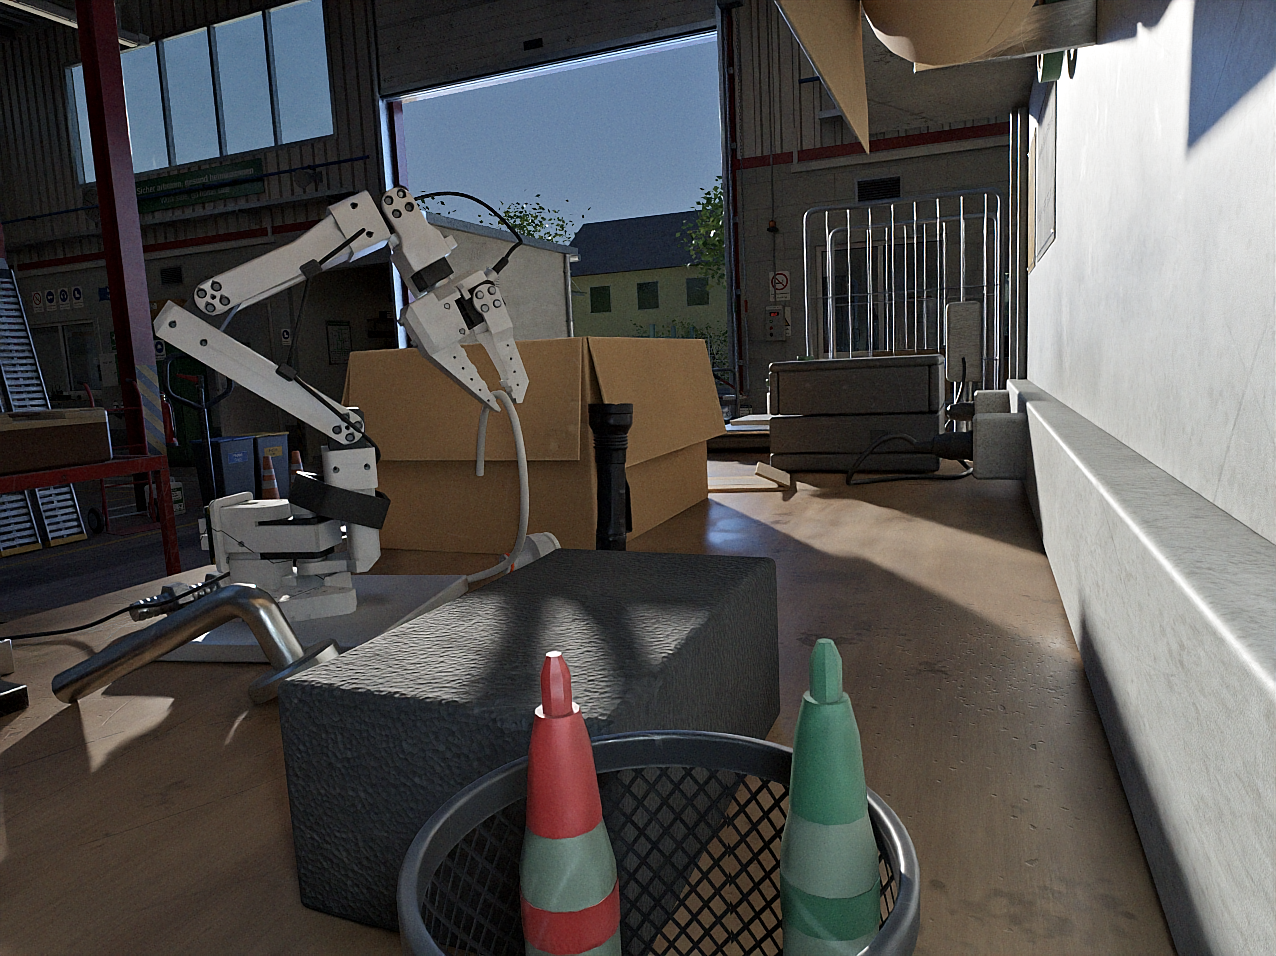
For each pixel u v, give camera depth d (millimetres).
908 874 123
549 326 13211
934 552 718
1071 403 801
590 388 739
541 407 739
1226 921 181
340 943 258
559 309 13525
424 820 246
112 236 6863
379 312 11953
